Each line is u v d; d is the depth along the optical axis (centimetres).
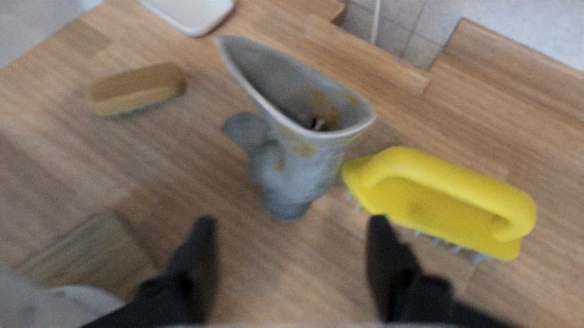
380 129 42.4
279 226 36.1
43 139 39.2
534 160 41.6
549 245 36.9
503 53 44.2
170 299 11.3
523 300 34.2
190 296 12.7
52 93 42.1
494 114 44.4
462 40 45.9
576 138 43.4
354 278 34.2
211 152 39.6
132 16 48.7
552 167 41.3
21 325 16.2
